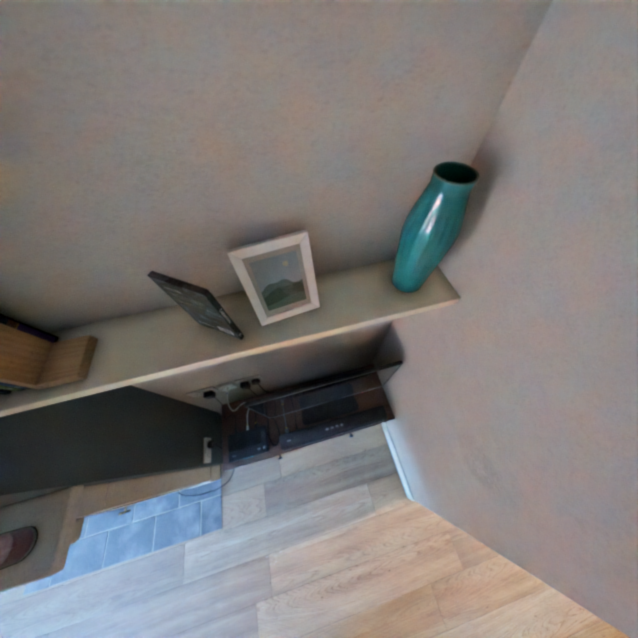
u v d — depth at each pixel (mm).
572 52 301
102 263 457
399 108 366
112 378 507
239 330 525
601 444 372
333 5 264
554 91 327
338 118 356
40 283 458
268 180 406
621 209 291
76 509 648
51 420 636
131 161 334
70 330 573
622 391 331
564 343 391
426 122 394
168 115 304
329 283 639
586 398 378
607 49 272
